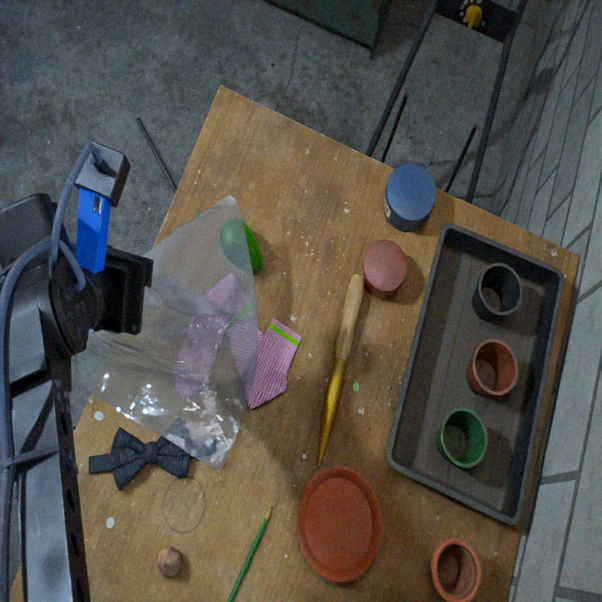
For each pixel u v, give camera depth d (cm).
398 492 86.3
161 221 188.7
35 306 45.6
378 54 207.3
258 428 87.9
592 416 75.2
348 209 97.5
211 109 101.3
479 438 83.6
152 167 193.3
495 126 201.5
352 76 204.7
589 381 79.3
